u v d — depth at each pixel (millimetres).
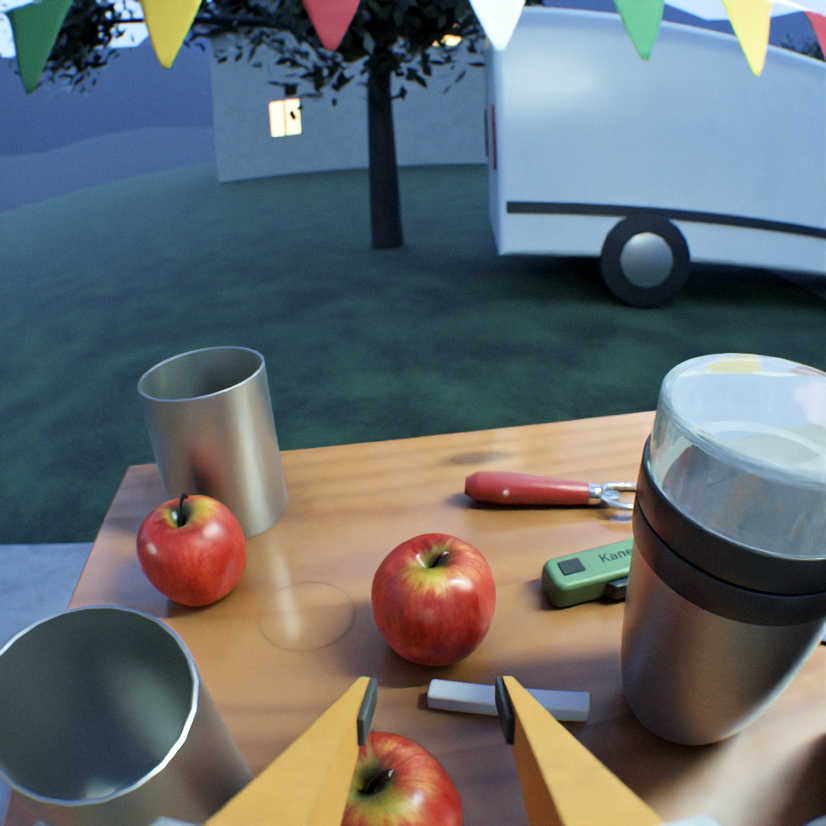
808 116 3074
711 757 225
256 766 243
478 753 249
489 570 300
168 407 352
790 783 197
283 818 74
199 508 334
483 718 268
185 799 143
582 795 81
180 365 421
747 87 3074
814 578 152
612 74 3194
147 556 318
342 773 108
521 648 308
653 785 219
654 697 217
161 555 314
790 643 170
